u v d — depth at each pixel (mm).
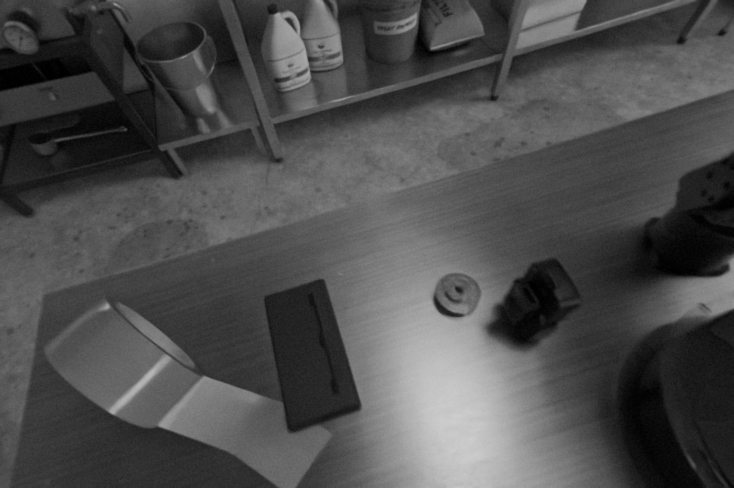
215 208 1586
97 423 331
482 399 312
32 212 1640
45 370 361
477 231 396
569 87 1765
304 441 308
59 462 318
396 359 335
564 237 383
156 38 1475
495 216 404
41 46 1175
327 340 327
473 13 1553
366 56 1664
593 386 311
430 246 392
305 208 1543
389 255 391
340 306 366
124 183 1707
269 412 320
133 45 1627
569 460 286
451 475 287
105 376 254
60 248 1546
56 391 349
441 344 339
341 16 1887
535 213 401
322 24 1493
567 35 1610
